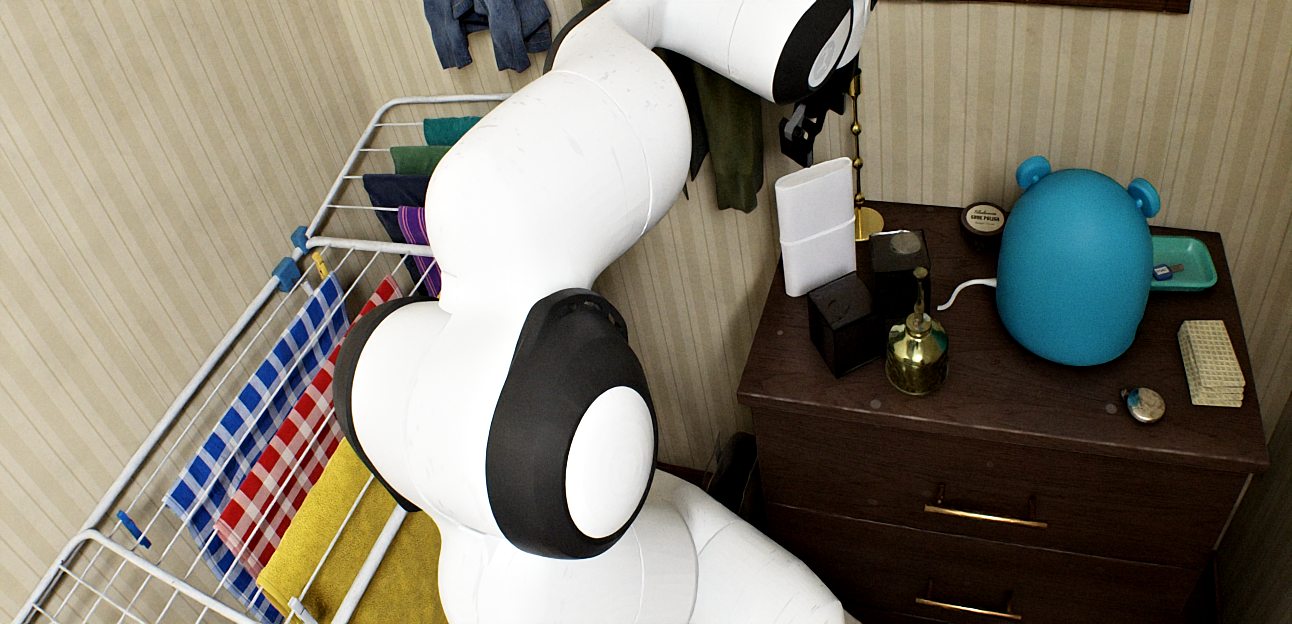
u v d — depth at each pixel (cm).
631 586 49.3
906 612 126.5
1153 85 97.6
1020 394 94.9
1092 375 94.1
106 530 104.5
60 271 95.9
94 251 100.8
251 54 124.8
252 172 128.0
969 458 98.8
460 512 39.9
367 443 43.8
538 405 36.2
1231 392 84.9
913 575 119.1
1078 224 85.5
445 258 42.2
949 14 103.8
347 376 44.3
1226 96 93.9
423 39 140.3
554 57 53.9
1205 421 85.2
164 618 114.7
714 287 152.6
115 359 105.4
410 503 47.8
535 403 36.3
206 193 119.2
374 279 160.4
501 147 41.0
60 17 91.6
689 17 64.8
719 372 167.1
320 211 136.7
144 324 109.9
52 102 92.2
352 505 97.5
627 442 38.1
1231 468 81.7
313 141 140.8
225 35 119.1
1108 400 91.0
